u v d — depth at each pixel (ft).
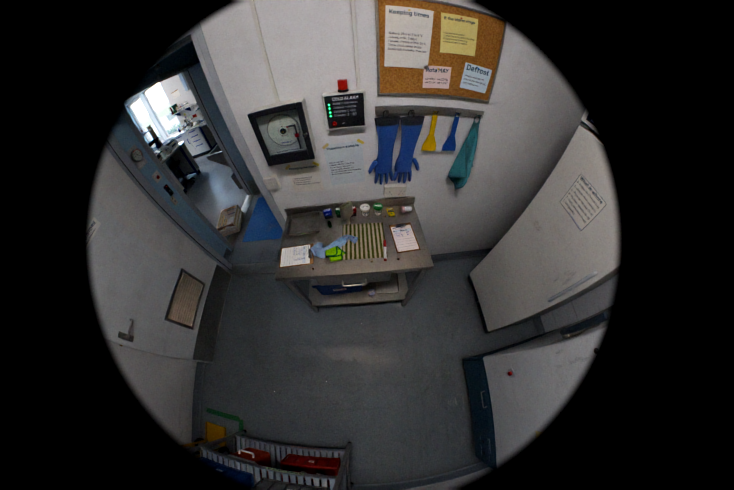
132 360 2.409
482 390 3.276
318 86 2.198
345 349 5.124
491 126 2.629
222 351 5.121
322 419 3.998
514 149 2.950
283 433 3.734
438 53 1.773
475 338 4.880
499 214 4.642
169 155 8.956
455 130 2.654
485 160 3.235
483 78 1.956
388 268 3.323
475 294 5.534
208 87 4.857
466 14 1.248
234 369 4.795
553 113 2.136
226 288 6.342
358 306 5.860
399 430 3.694
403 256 3.438
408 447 3.376
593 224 1.642
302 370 4.818
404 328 5.339
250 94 2.146
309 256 3.573
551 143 2.669
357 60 1.897
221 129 6.375
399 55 1.844
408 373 4.584
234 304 6.108
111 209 2.250
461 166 3.098
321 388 4.509
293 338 5.381
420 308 5.643
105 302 1.942
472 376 3.795
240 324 5.675
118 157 2.335
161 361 3.268
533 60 1.508
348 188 3.810
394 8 1.330
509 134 2.701
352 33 1.632
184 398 3.531
